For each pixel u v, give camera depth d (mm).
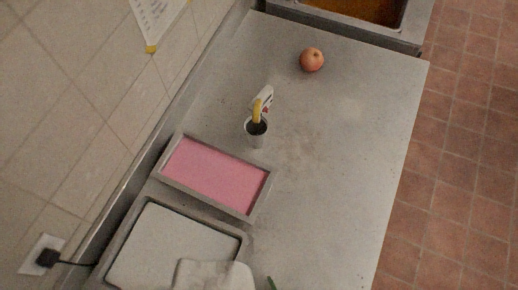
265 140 1051
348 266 877
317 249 899
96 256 892
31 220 651
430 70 2232
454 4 2488
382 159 1006
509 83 2160
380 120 1066
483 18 2416
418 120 2068
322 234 916
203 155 991
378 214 934
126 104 805
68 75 606
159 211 927
